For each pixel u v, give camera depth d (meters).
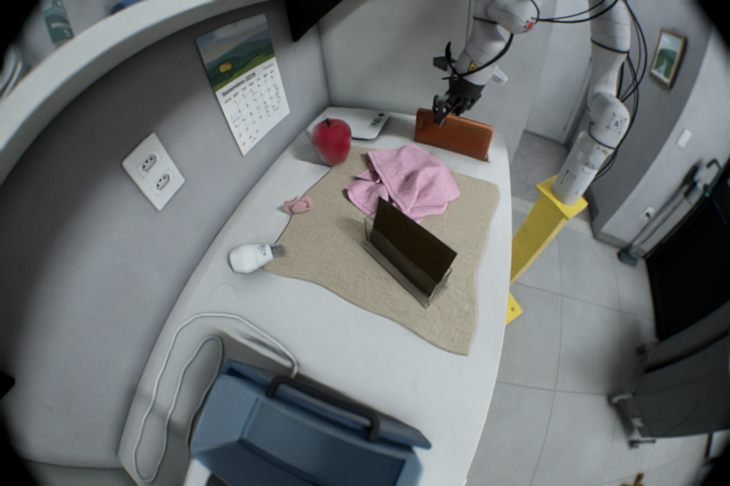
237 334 0.380
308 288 0.424
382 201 0.392
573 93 1.623
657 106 0.645
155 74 0.238
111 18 0.051
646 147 0.812
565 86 1.617
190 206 0.417
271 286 0.430
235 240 0.494
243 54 0.389
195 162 0.397
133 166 0.264
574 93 1.617
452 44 0.515
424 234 0.358
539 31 0.663
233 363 0.234
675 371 0.427
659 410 0.429
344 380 0.336
